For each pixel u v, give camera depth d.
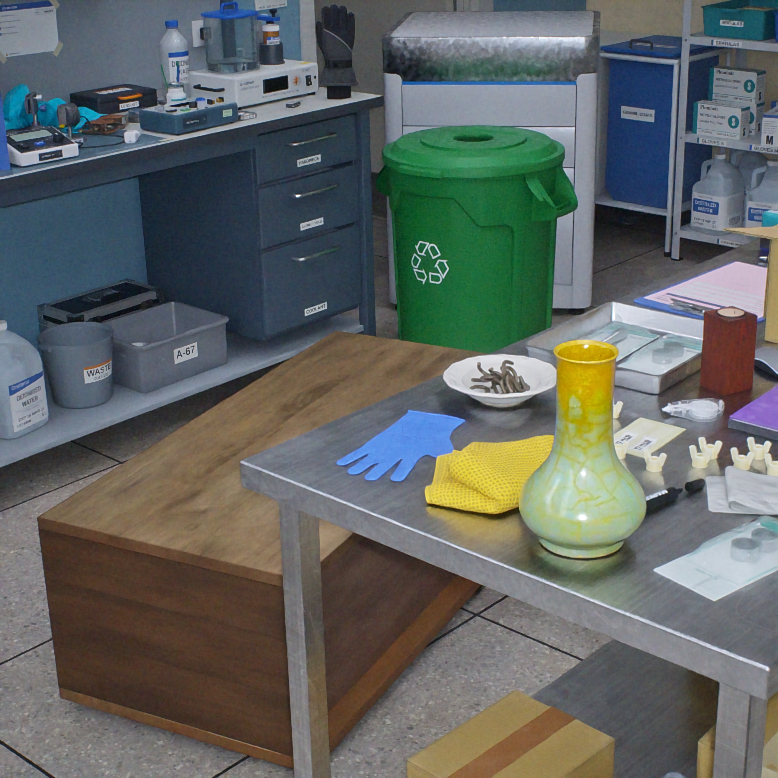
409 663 3.056
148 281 4.806
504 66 4.964
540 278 4.640
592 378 1.611
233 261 4.471
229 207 4.409
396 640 3.098
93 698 2.925
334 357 3.615
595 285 5.597
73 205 4.609
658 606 1.572
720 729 1.563
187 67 4.525
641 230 6.319
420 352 3.634
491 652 3.159
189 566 2.675
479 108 5.030
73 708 2.997
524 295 4.601
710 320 2.124
